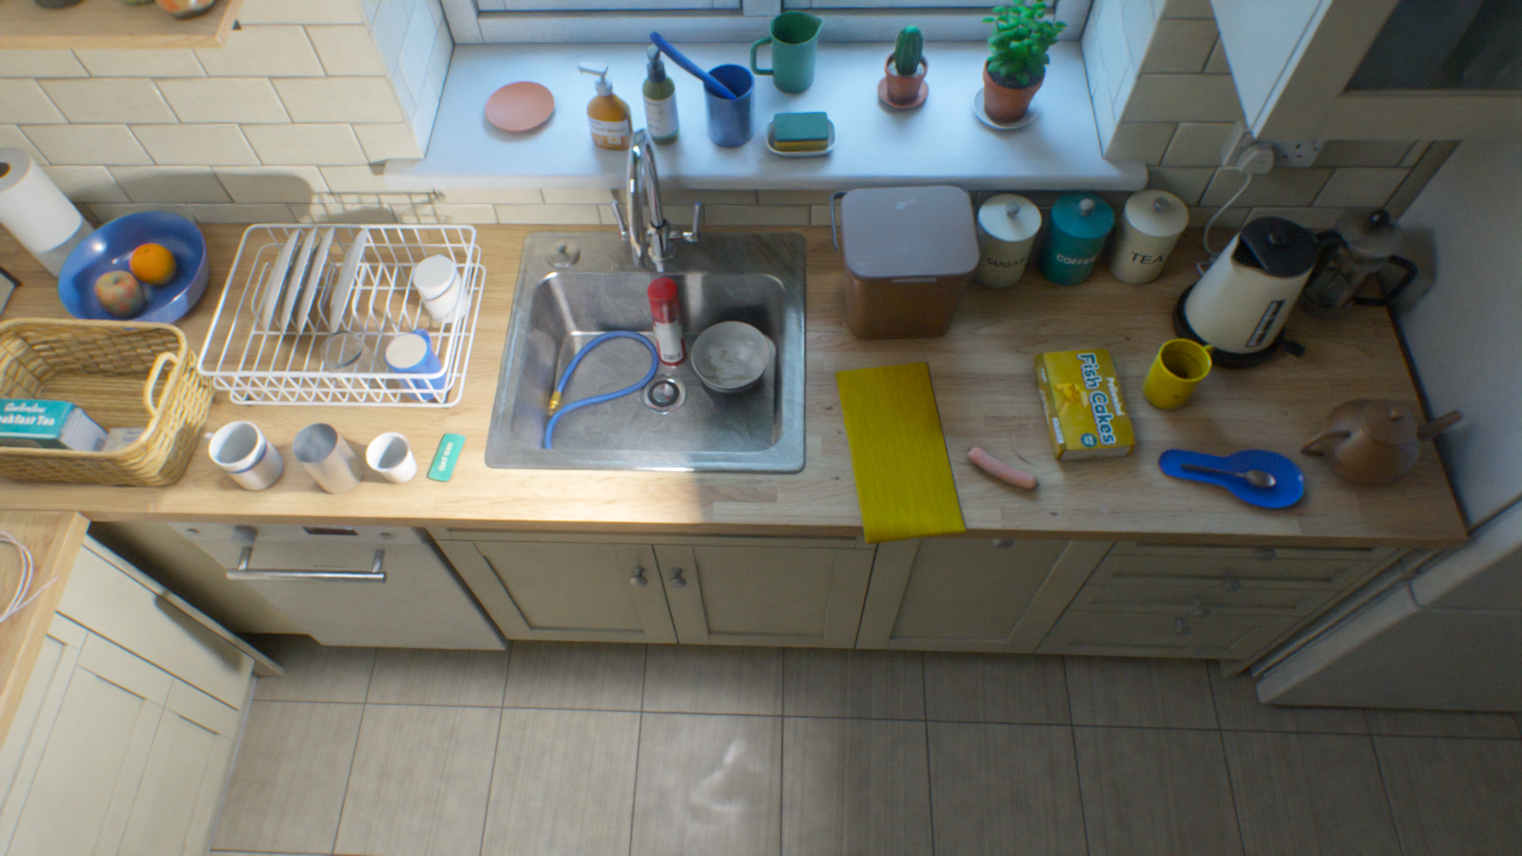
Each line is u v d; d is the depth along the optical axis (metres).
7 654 1.541
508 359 1.773
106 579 1.795
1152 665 2.373
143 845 1.925
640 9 1.885
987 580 1.898
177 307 1.778
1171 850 2.173
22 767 1.603
